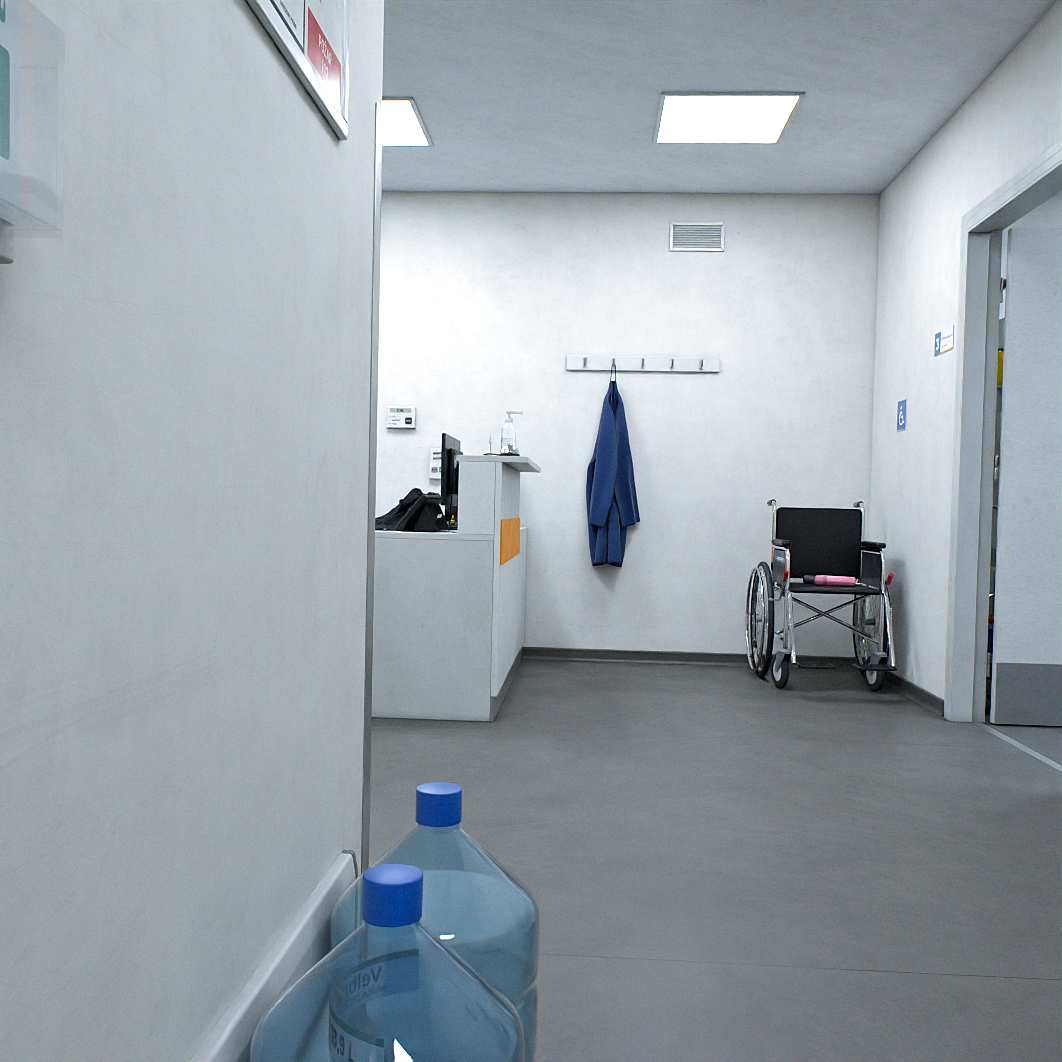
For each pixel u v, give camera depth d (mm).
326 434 1377
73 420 704
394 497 5909
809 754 3705
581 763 3496
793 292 5744
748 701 4722
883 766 3553
